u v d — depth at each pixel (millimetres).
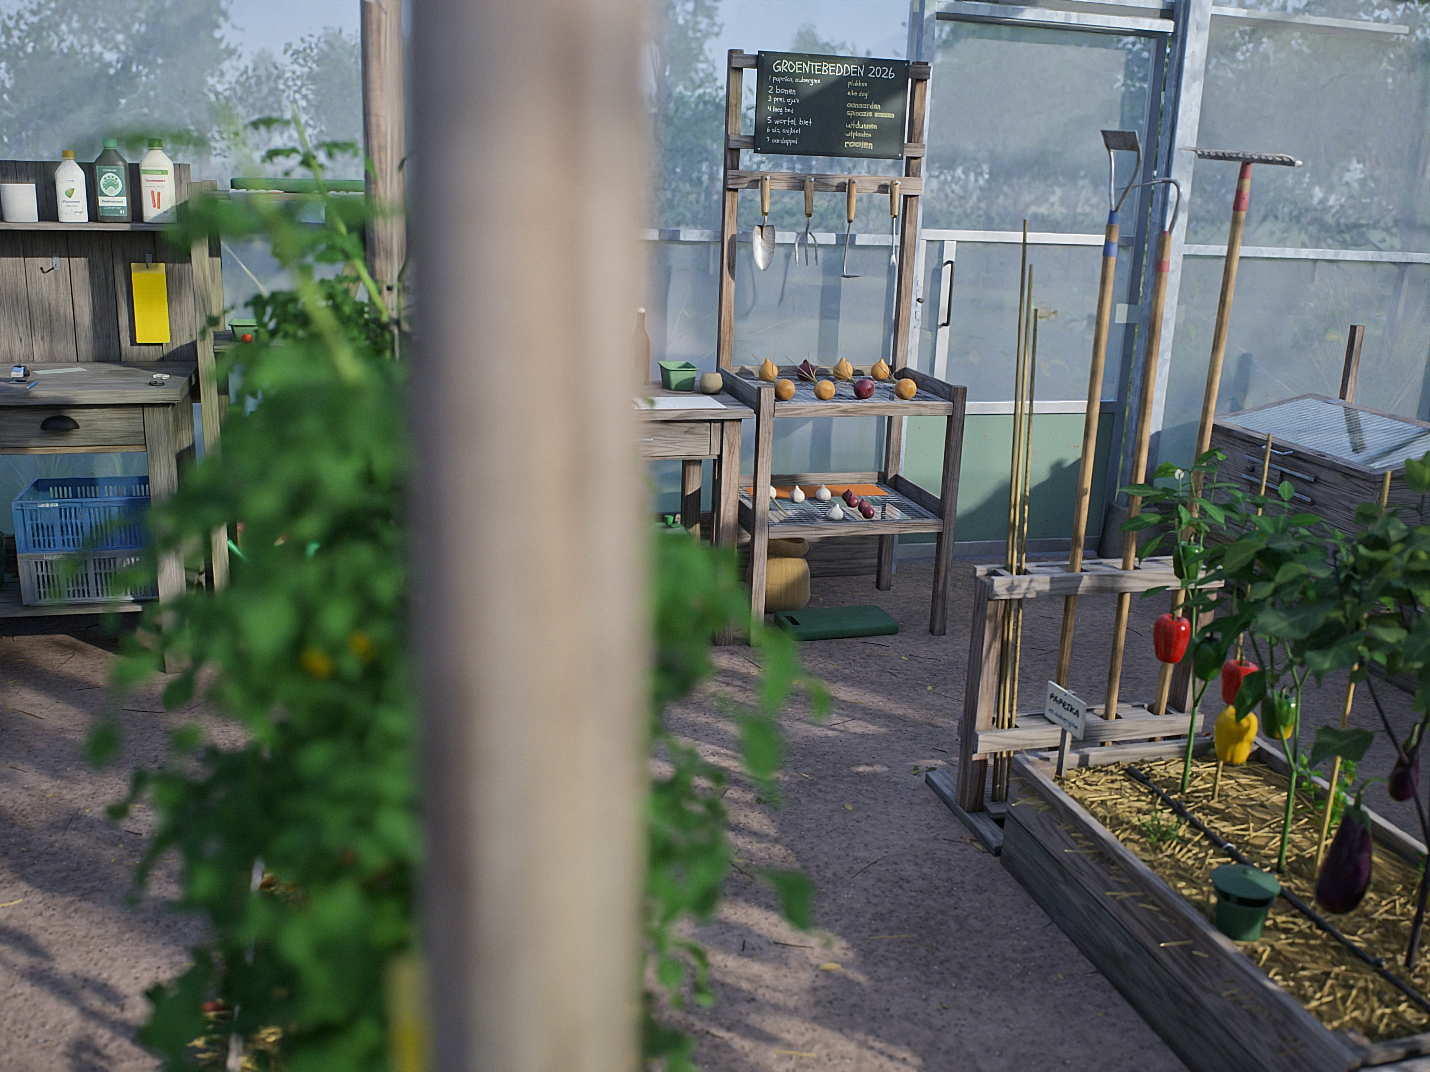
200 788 978
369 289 1683
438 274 383
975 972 2588
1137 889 2459
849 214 4464
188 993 733
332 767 729
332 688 757
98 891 2744
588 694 422
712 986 2515
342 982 691
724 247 4449
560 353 387
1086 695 4023
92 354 4096
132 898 932
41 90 16213
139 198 4008
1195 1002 2288
